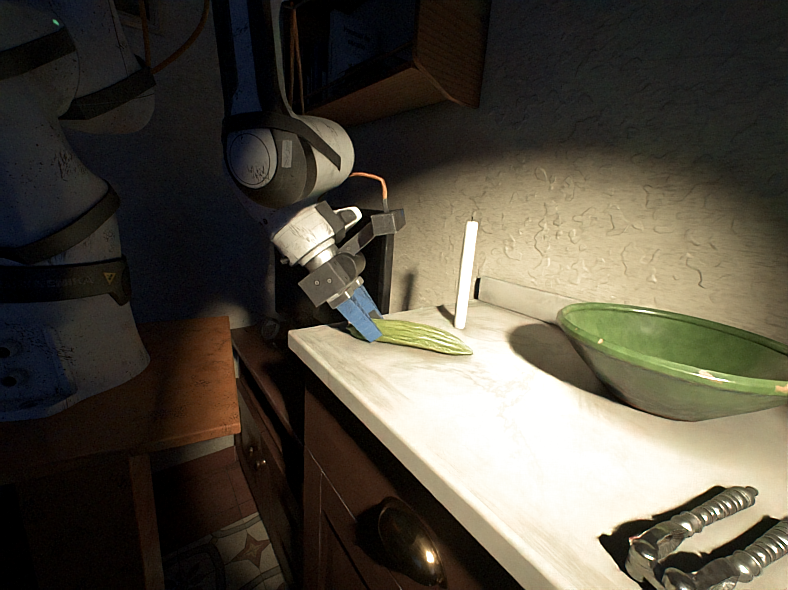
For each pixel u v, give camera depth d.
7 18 0.264
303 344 0.493
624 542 0.223
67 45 0.308
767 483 0.284
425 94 0.811
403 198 1.025
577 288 0.637
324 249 0.474
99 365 0.364
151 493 0.508
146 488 0.479
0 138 0.282
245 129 0.328
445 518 0.305
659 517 0.244
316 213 0.469
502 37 0.716
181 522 1.169
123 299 0.390
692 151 0.490
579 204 0.621
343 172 0.442
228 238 1.236
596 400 0.396
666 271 0.526
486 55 0.751
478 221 0.808
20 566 0.921
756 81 0.435
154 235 1.101
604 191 0.586
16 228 0.309
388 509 0.361
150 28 0.968
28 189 0.305
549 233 0.671
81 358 0.348
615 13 0.551
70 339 0.339
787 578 0.207
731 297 0.471
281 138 0.327
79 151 0.952
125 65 0.368
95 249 0.354
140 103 0.400
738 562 0.199
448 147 0.863
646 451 0.313
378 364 0.446
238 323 1.328
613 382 0.372
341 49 0.970
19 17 0.273
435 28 0.657
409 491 0.346
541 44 0.651
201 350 0.479
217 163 1.160
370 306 0.533
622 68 0.550
